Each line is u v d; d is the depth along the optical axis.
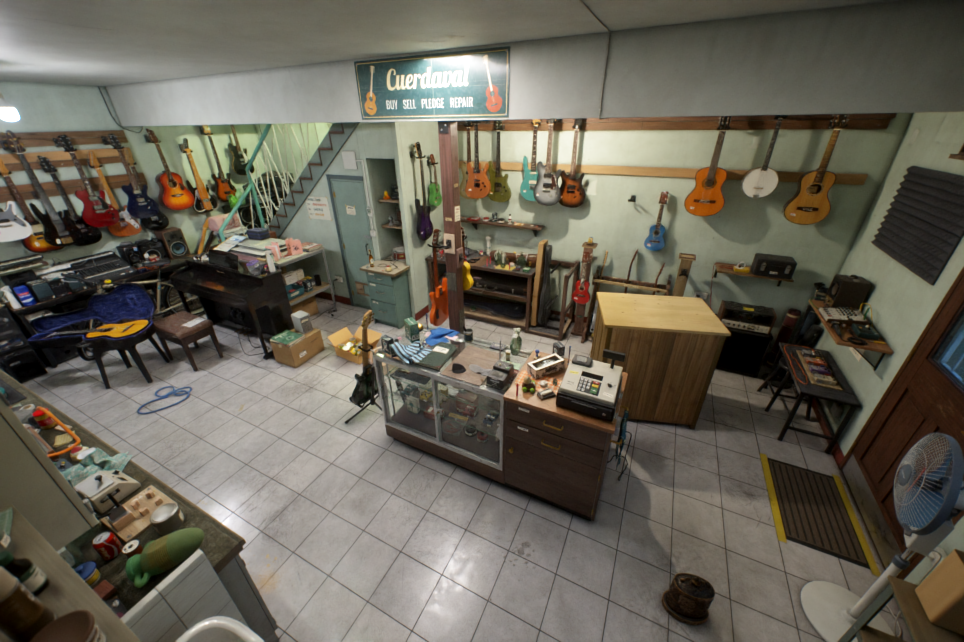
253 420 3.387
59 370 4.129
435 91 2.658
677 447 3.037
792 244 3.547
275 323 4.257
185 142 5.159
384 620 2.012
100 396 3.721
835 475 2.778
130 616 1.242
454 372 2.493
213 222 5.355
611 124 3.786
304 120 3.301
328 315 5.214
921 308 2.343
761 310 3.638
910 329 2.399
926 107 1.677
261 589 2.156
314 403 3.580
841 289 2.954
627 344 2.946
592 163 4.036
